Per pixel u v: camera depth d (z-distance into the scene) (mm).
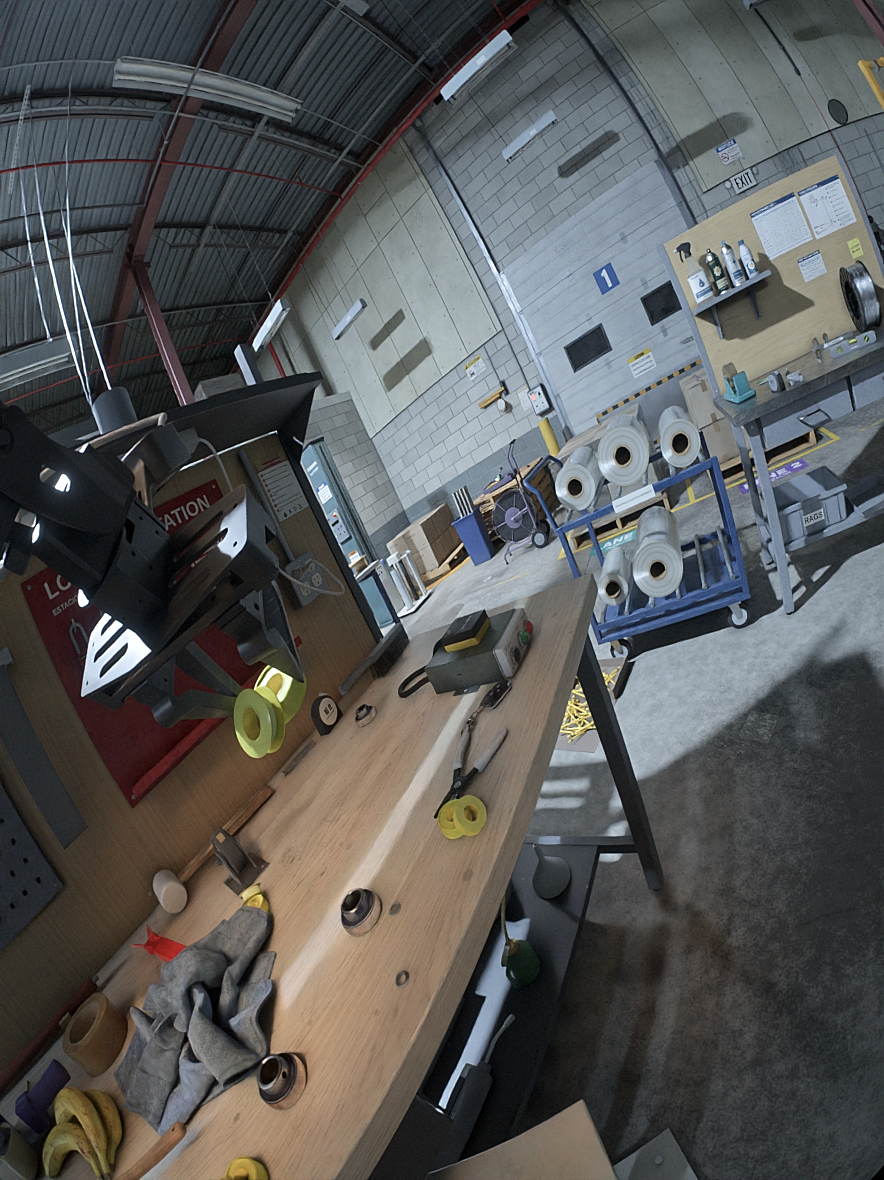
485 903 360
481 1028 744
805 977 504
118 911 547
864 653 1004
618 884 1080
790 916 647
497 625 765
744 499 2537
